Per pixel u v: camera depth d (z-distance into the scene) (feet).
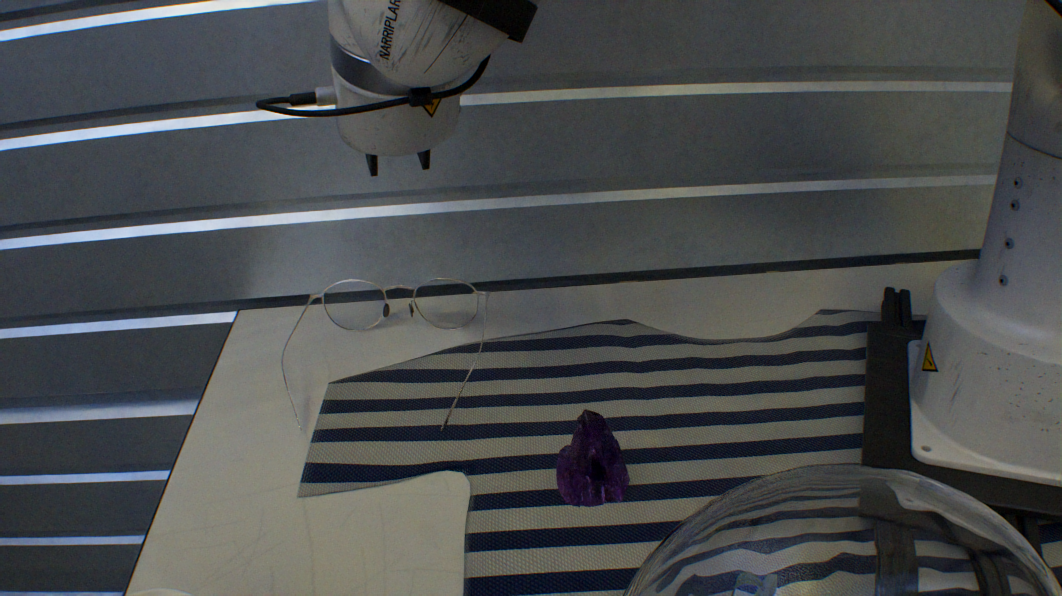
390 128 1.504
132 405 2.379
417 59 1.174
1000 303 1.331
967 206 2.248
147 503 2.524
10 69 1.833
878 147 2.137
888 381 1.627
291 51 1.893
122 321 2.214
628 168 2.113
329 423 1.716
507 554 1.380
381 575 1.352
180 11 1.824
